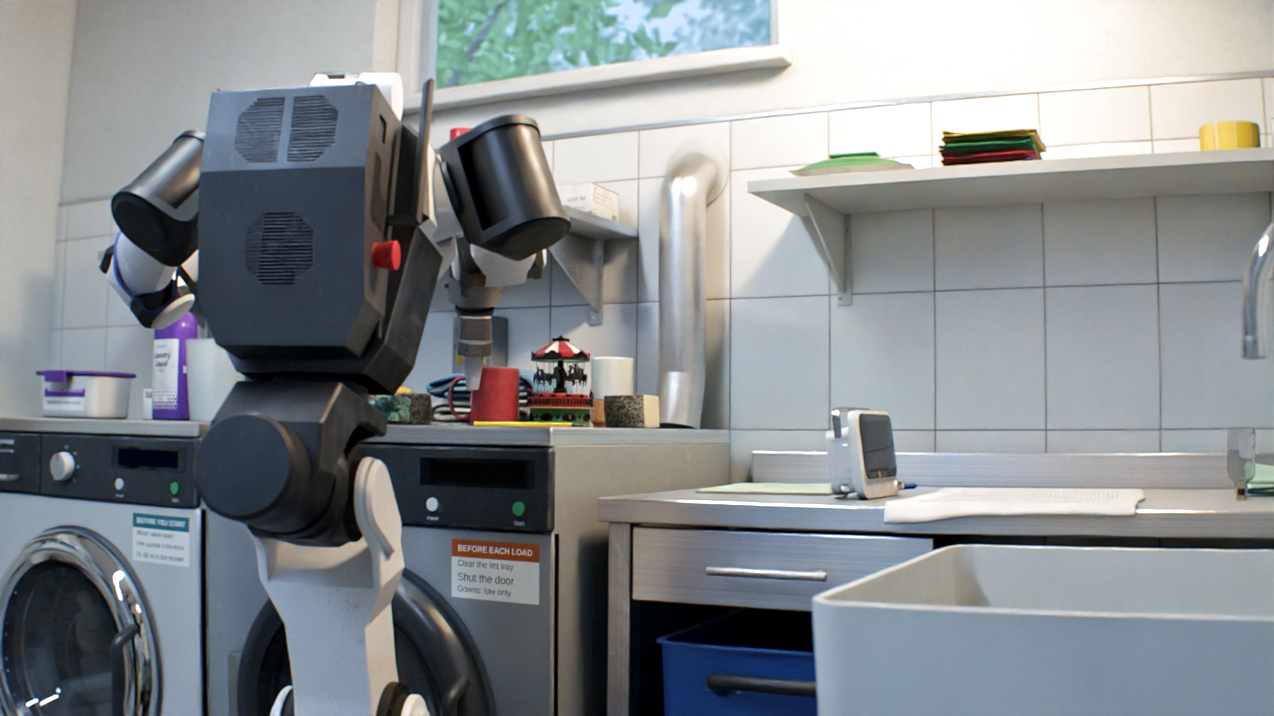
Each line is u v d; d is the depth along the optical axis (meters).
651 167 2.503
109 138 3.273
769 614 2.154
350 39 2.894
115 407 2.413
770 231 2.380
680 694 1.724
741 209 2.410
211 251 1.340
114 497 2.149
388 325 1.394
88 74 3.340
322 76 1.561
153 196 1.463
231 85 3.065
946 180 1.982
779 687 1.603
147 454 2.112
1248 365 1.973
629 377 2.308
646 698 1.995
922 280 2.241
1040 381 2.133
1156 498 1.718
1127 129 2.088
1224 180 1.900
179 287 1.749
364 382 1.460
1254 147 1.806
